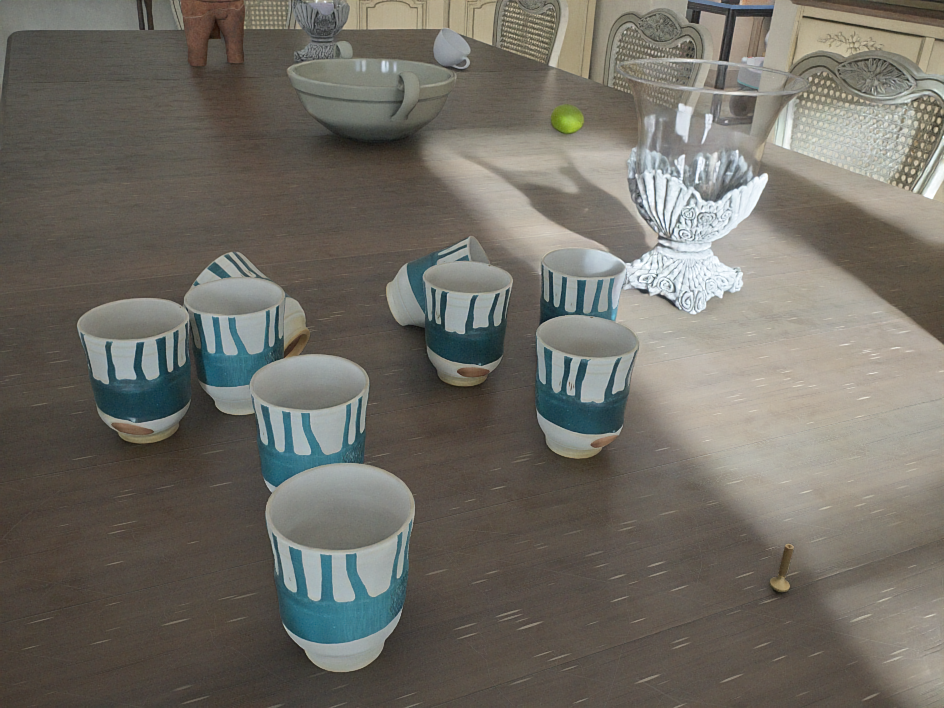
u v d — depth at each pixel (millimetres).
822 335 948
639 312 979
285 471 591
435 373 827
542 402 692
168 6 4371
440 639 528
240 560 581
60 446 689
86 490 641
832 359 897
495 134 1718
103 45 2440
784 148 1735
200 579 564
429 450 710
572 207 1317
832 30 2650
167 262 1042
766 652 532
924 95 1582
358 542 531
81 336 650
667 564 599
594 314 815
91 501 629
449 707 483
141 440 696
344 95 1497
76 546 586
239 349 703
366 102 1506
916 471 718
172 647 512
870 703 501
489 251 1129
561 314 820
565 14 2643
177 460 680
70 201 1225
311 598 463
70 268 1011
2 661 496
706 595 574
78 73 2059
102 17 4272
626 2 4362
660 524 639
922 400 828
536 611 553
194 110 1774
